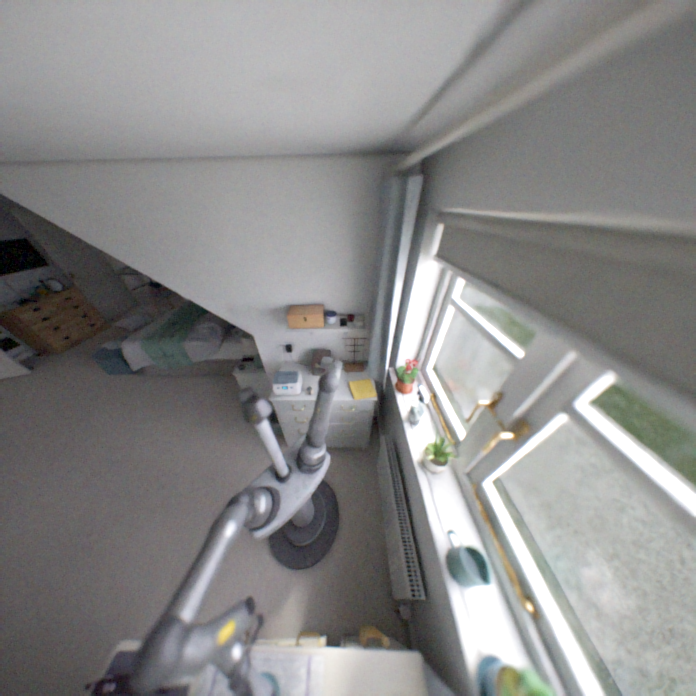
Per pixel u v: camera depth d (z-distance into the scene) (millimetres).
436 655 805
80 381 2738
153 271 1298
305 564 1288
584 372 441
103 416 2275
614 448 395
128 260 1258
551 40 292
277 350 1688
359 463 1825
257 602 1196
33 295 3075
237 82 378
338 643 1081
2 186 1041
